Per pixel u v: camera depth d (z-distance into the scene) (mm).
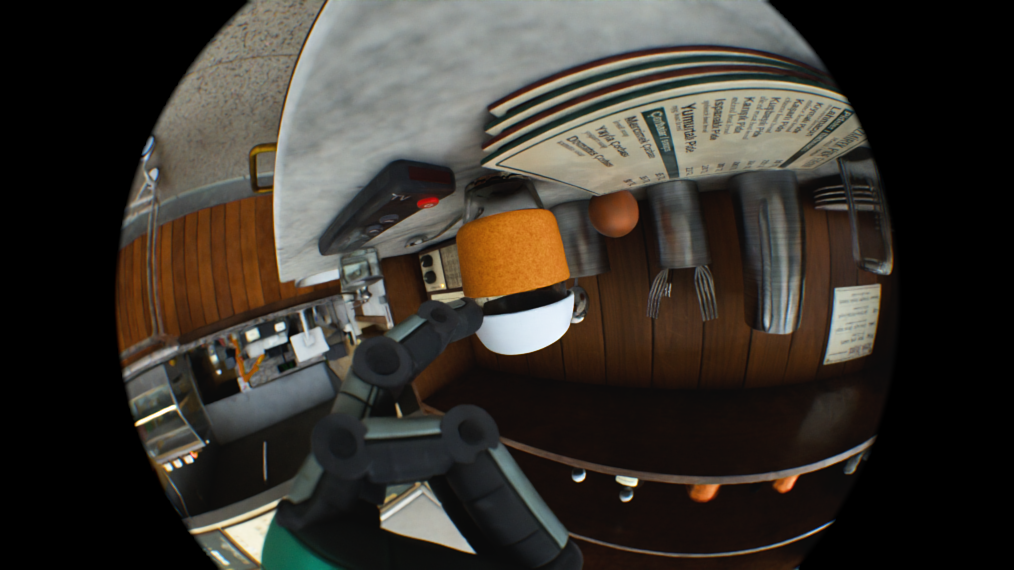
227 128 333
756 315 190
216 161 432
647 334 404
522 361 605
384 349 73
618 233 241
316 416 3100
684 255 234
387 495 1475
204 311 598
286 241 154
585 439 338
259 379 2561
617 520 356
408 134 84
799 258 126
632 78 52
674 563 275
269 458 1772
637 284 397
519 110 76
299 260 242
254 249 905
